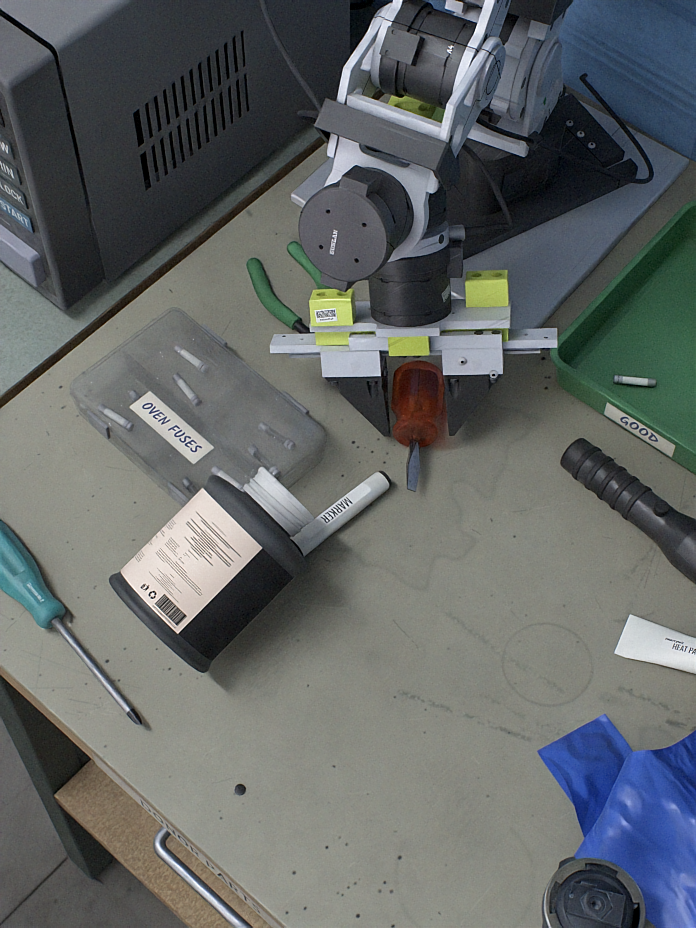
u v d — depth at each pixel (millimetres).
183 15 1131
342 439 1148
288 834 988
